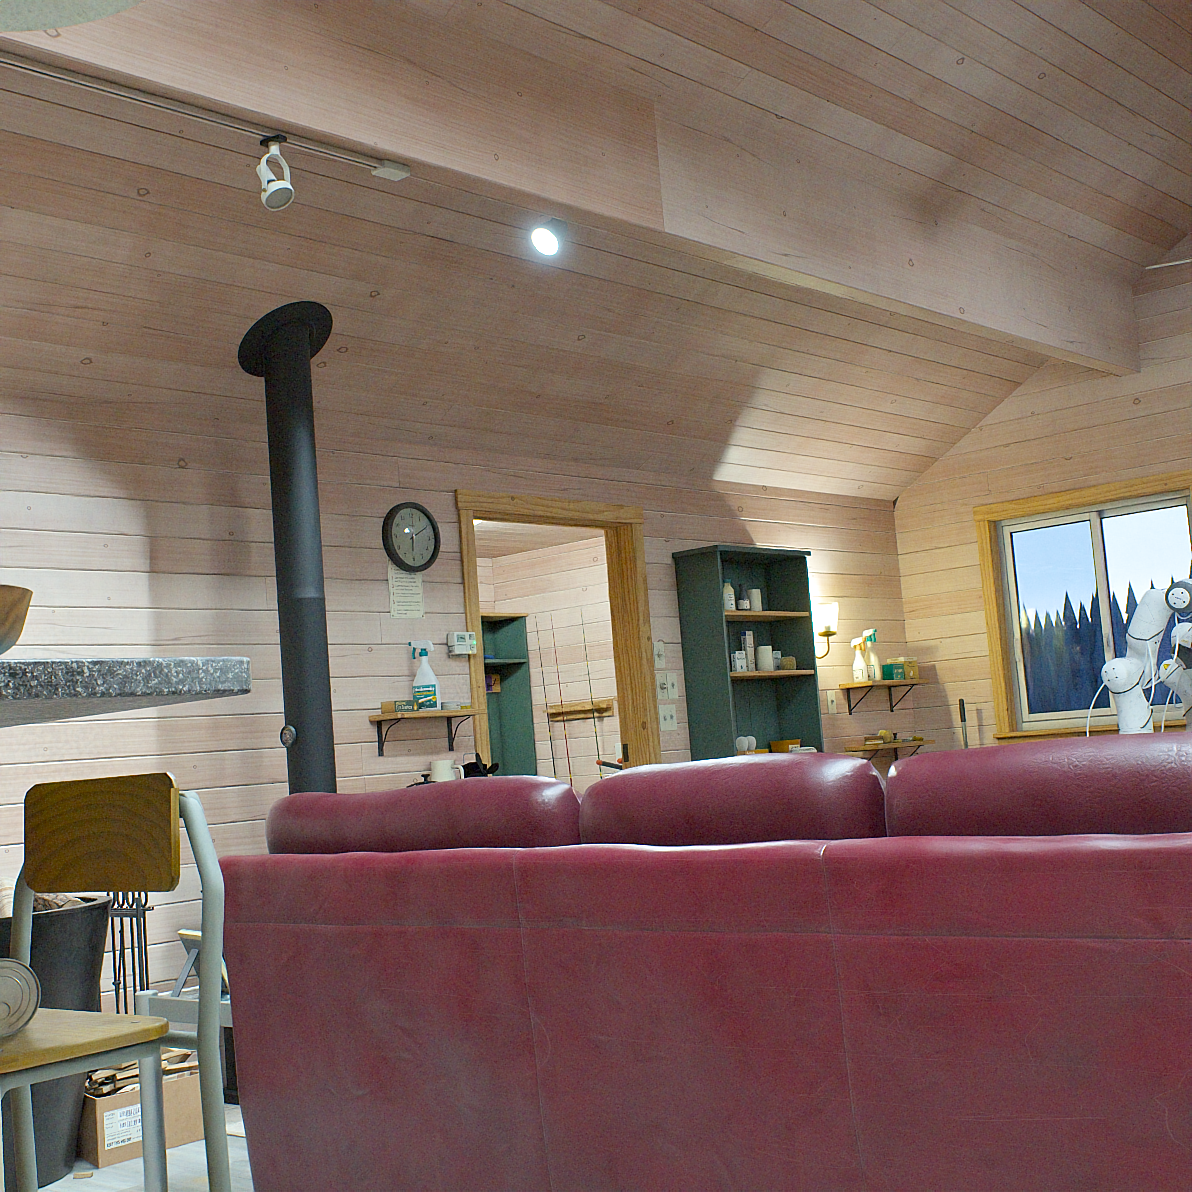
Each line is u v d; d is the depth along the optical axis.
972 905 2.164
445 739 6.195
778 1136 2.392
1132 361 7.870
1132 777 2.138
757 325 6.690
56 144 4.305
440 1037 2.870
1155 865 2.004
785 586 7.785
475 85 4.621
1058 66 6.124
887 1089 2.262
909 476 8.684
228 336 5.254
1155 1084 2.008
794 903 2.356
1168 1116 2.000
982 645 8.479
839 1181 2.325
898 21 5.473
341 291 5.323
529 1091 2.733
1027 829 2.242
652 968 2.535
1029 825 2.238
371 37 4.340
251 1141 3.265
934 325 7.392
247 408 5.610
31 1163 1.849
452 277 5.525
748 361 6.900
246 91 4.000
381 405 5.954
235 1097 4.958
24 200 4.412
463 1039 2.827
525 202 4.821
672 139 5.294
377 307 5.476
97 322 4.929
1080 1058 2.077
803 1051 2.358
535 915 2.709
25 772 4.906
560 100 4.894
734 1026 2.435
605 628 10.240
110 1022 1.647
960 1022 2.178
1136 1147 2.035
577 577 10.410
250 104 4.005
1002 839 2.158
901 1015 2.237
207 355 5.284
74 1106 4.229
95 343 5.000
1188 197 7.482
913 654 8.753
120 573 5.234
